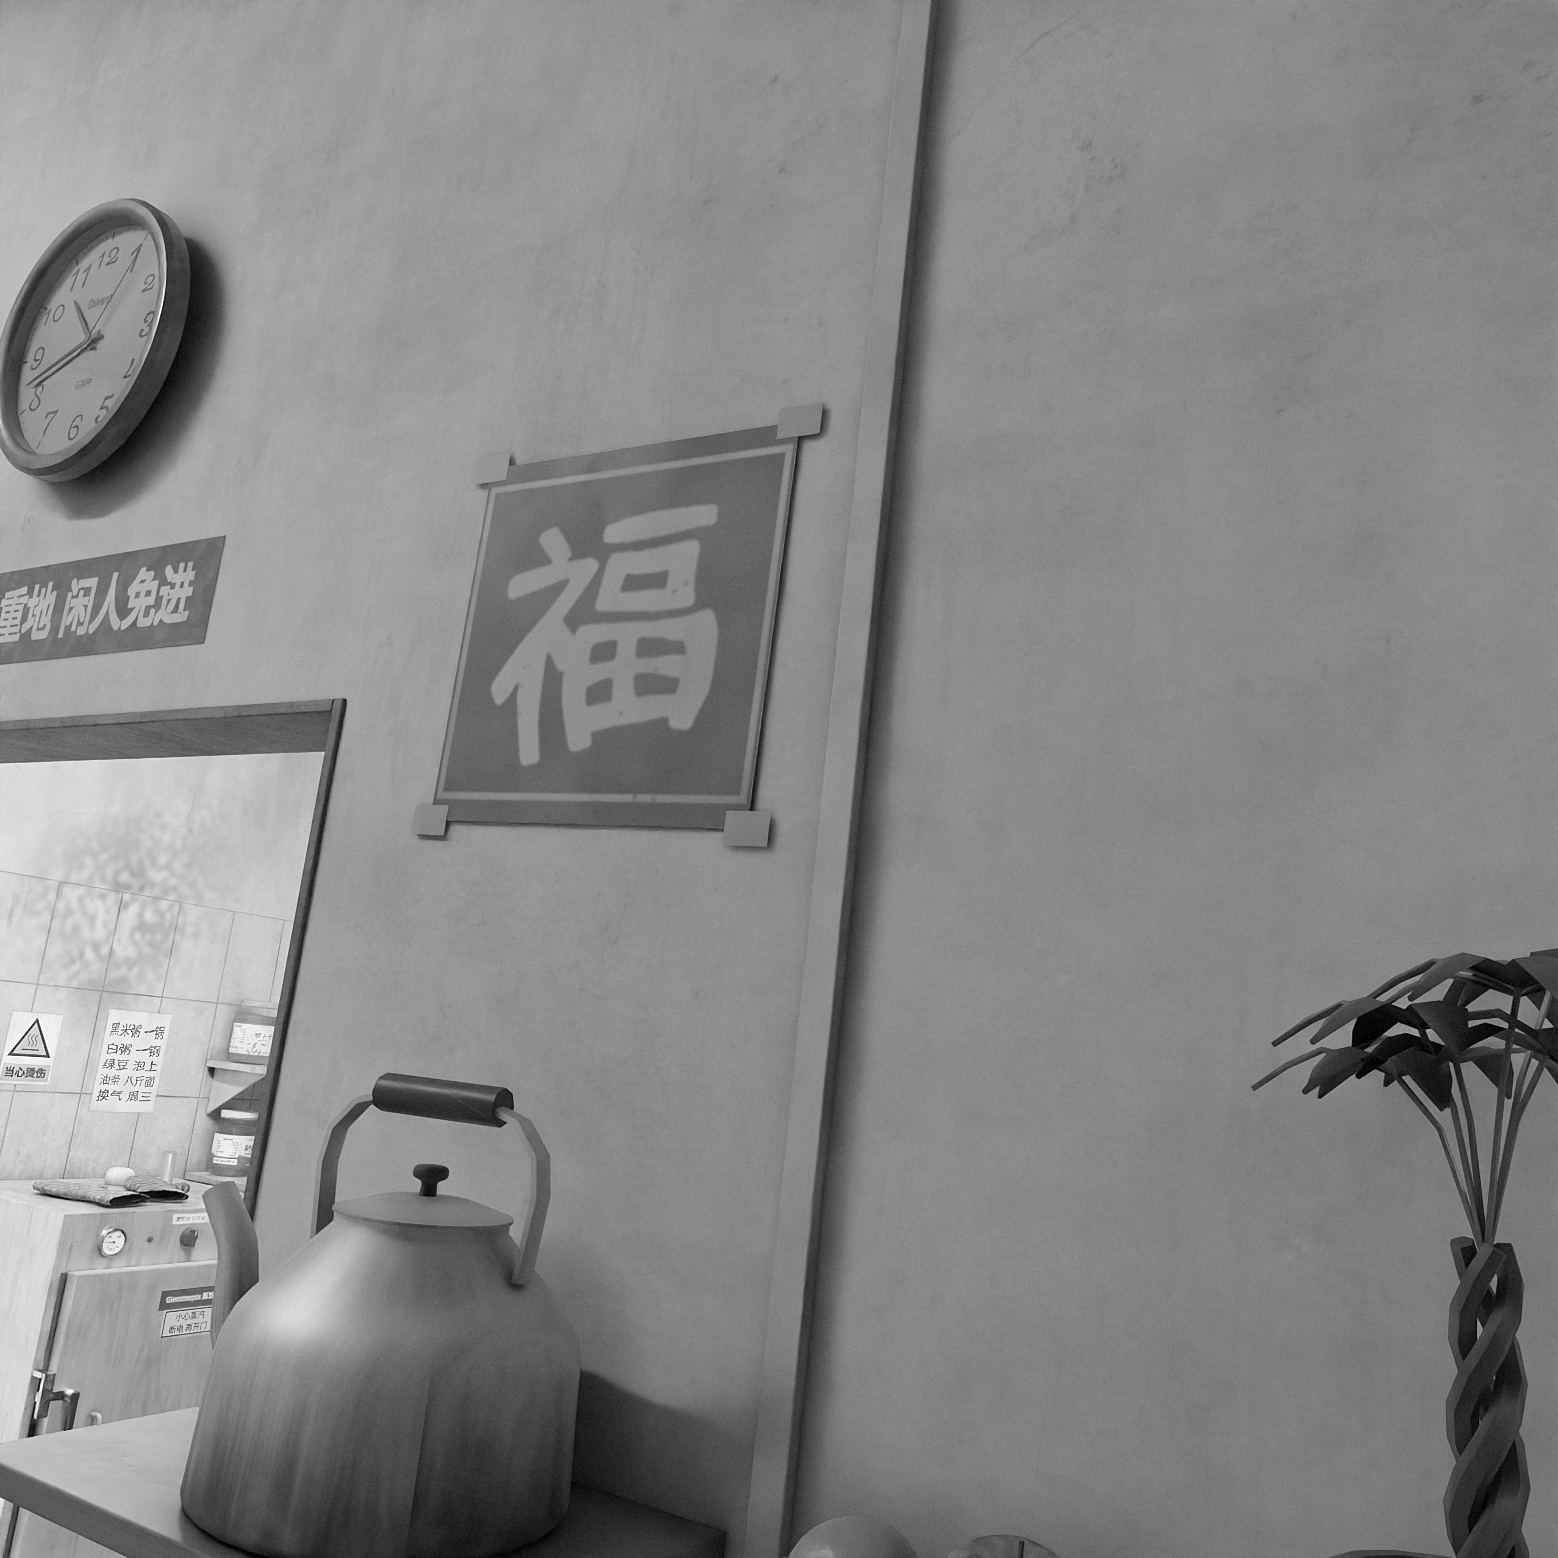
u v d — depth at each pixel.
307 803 4.667
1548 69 0.758
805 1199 0.814
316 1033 1.080
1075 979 0.774
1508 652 0.698
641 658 0.993
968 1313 0.761
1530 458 0.715
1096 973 0.769
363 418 1.235
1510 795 0.682
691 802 0.939
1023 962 0.793
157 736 1.356
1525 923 0.665
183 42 1.577
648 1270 0.873
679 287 1.067
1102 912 0.775
